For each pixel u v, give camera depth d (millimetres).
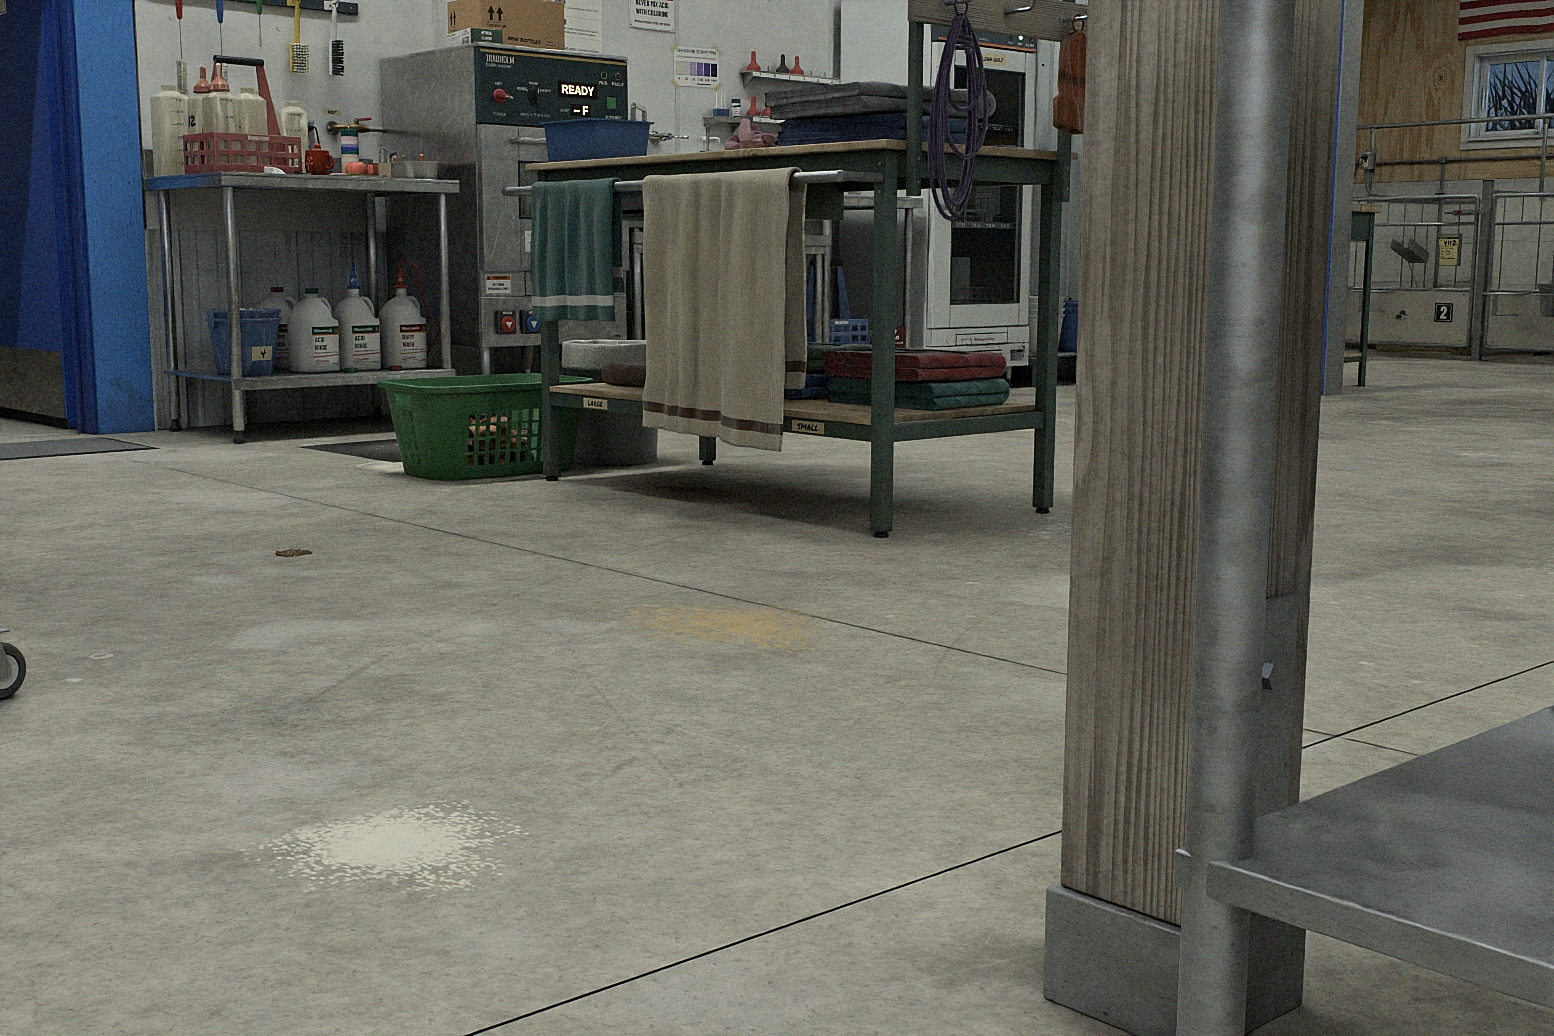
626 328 6658
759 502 4410
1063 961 1431
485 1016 1415
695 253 4032
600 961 1526
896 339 7813
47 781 2044
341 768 2100
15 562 3506
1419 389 8393
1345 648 2771
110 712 2354
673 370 4136
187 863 1769
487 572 3414
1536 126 12241
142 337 6092
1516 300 10588
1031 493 4599
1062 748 2198
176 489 4616
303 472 4991
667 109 7535
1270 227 982
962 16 3641
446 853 1802
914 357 4004
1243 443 1000
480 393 4792
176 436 5980
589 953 1544
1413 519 4160
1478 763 1245
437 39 6739
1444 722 2328
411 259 6542
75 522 4037
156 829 1874
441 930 1595
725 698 2442
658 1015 1418
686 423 4102
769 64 7895
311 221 6478
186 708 2377
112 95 5921
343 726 2288
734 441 3957
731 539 3826
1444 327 10952
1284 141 980
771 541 3801
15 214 6359
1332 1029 1397
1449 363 10547
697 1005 1437
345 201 6562
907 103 3698
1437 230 12729
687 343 4064
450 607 3070
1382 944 961
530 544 3750
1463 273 12628
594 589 3242
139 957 1531
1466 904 972
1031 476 4961
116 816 1917
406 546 3718
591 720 2323
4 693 2415
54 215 6080
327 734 2250
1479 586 3305
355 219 6599
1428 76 12725
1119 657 1365
